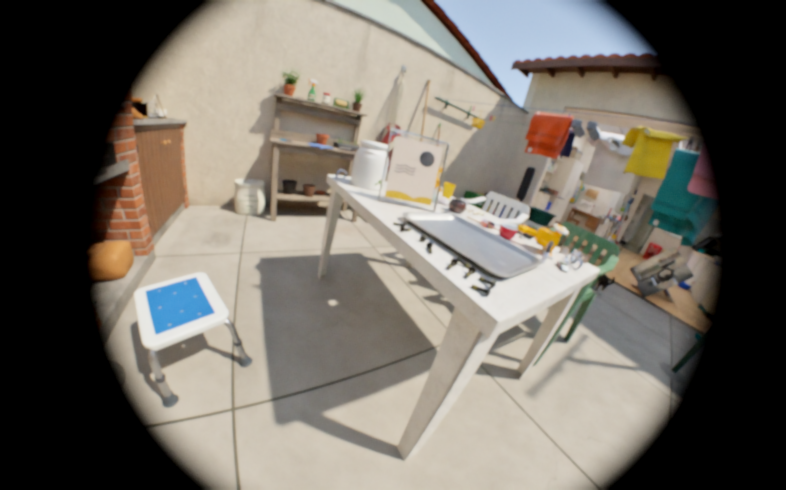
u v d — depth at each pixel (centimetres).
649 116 234.8
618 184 191.7
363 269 173.3
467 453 70.1
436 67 264.5
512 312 39.8
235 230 177.7
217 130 183.5
